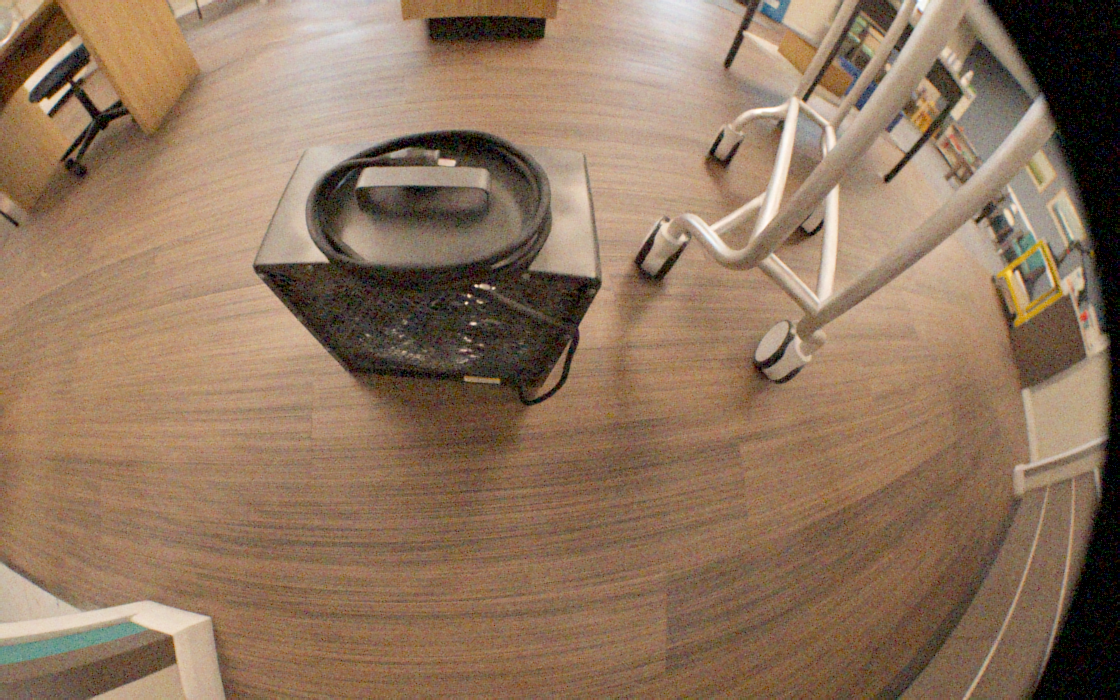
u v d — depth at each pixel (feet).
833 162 0.563
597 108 2.530
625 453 1.716
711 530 1.574
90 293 2.183
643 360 1.853
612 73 2.762
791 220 0.816
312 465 1.744
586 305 1.012
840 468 1.596
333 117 2.563
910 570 1.249
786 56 2.184
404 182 0.887
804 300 0.981
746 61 3.298
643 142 2.393
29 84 3.151
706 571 1.512
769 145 2.515
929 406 1.638
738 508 1.595
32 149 2.510
